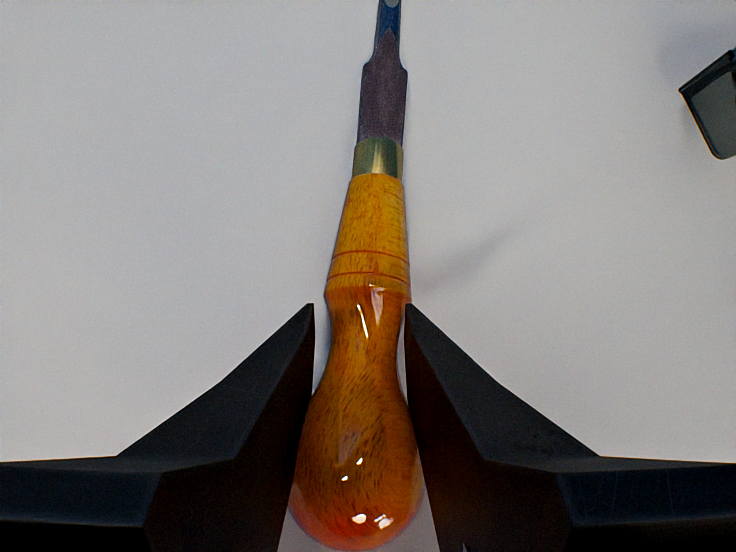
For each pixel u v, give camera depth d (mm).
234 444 74
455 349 102
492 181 158
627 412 148
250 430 77
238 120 150
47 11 148
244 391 87
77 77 145
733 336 160
